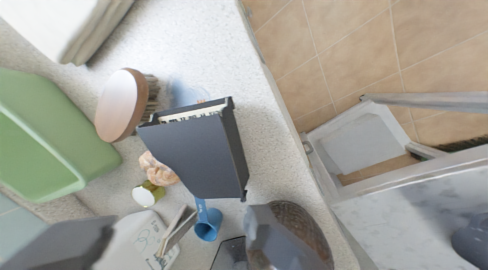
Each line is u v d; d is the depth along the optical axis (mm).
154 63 233
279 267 76
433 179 329
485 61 809
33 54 277
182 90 238
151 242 349
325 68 925
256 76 204
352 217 405
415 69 853
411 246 396
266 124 226
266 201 285
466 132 913
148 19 213
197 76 224
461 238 353
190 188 212
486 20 769
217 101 194
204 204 270
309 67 940
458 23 781
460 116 892
